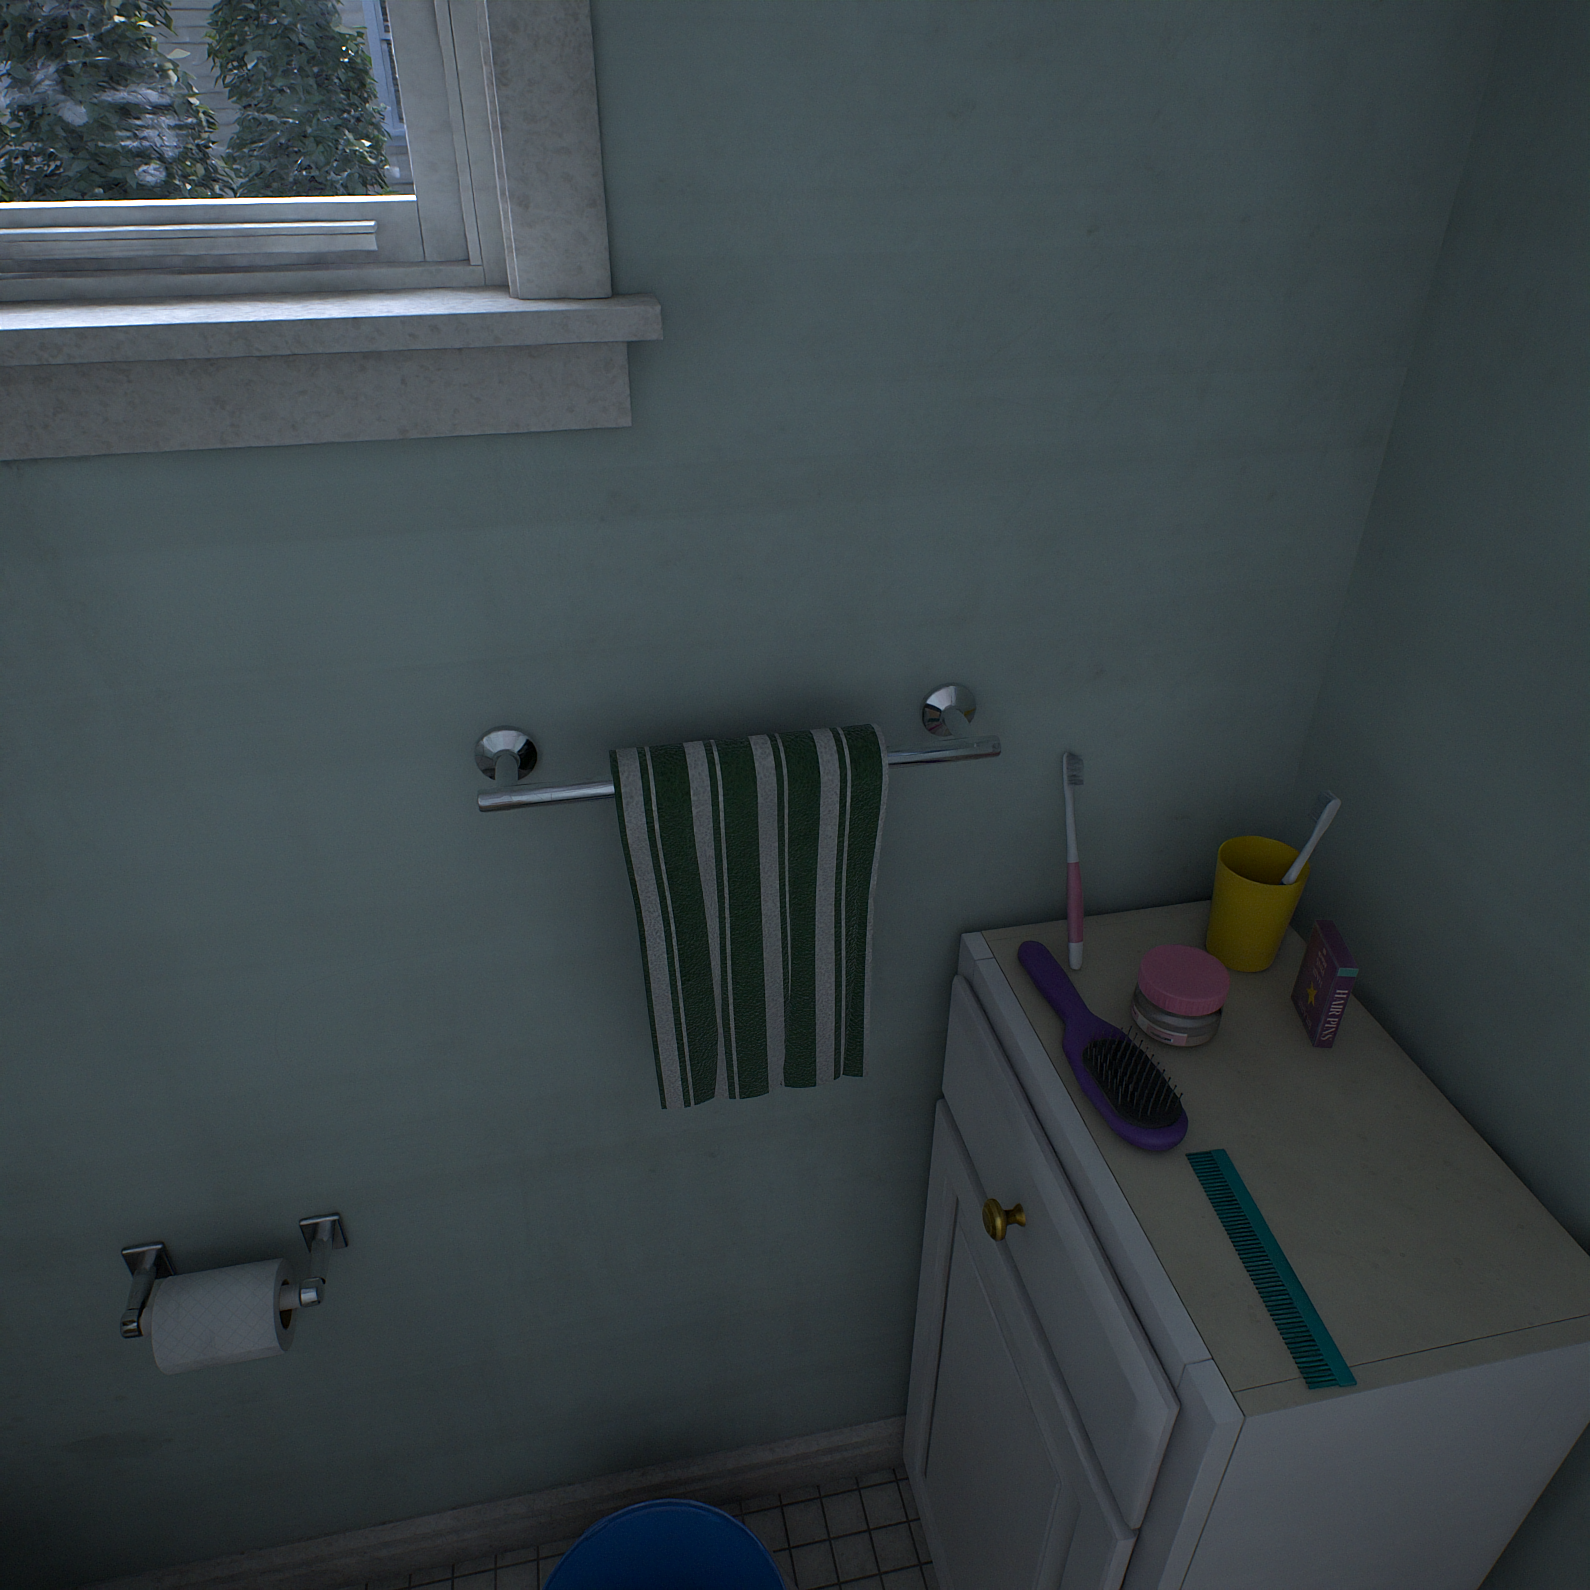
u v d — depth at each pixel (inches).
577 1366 51.80
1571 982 31.03
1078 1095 35.16
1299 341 33.28
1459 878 34.63
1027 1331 36.77
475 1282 47.41
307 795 34.39
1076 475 34.05
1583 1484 32.51
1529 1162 33.16
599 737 35.37
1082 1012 37.19
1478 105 30.82
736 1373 54.62
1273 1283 29.78
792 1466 59.11
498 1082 41.92
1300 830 42.12
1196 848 42.92
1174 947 37.69
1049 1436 36.59
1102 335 32.00
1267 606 37.88
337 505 30.21
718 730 36.10
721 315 29.69
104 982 36.33
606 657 34.03
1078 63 28.32
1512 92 29.78
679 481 31.72
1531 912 32.10
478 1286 47.58
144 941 35.86
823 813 33.96
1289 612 38.19
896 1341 55.97
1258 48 28.97
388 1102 41.35
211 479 29.25
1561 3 28.13
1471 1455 30.60
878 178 28.75
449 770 34.91
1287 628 38.51
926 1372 51.21
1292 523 36.42
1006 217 29.86
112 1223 41.68
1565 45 28.15
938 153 28.73
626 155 27.37
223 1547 53.52
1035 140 29.03
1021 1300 37.42
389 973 38.39
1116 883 43.02
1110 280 31.25
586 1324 50.35
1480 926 34.02
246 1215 42.82
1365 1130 34.03
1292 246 31.79
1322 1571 32.71
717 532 32.71
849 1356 55.82
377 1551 55.58
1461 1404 28.84
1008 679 37.31
